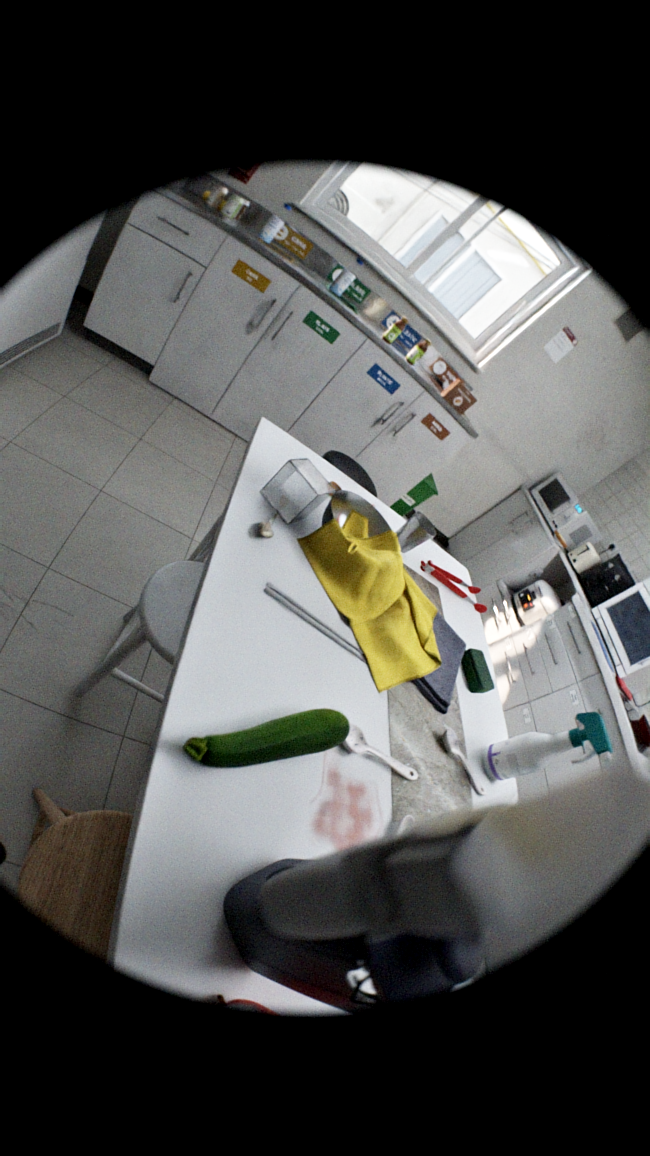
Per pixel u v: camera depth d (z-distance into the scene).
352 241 1.586
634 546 2.086
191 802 0.321
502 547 2.555
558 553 2.238
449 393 1.760
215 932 0.263
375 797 0.457
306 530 0.660
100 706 0.943
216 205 1.197
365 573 0.612
